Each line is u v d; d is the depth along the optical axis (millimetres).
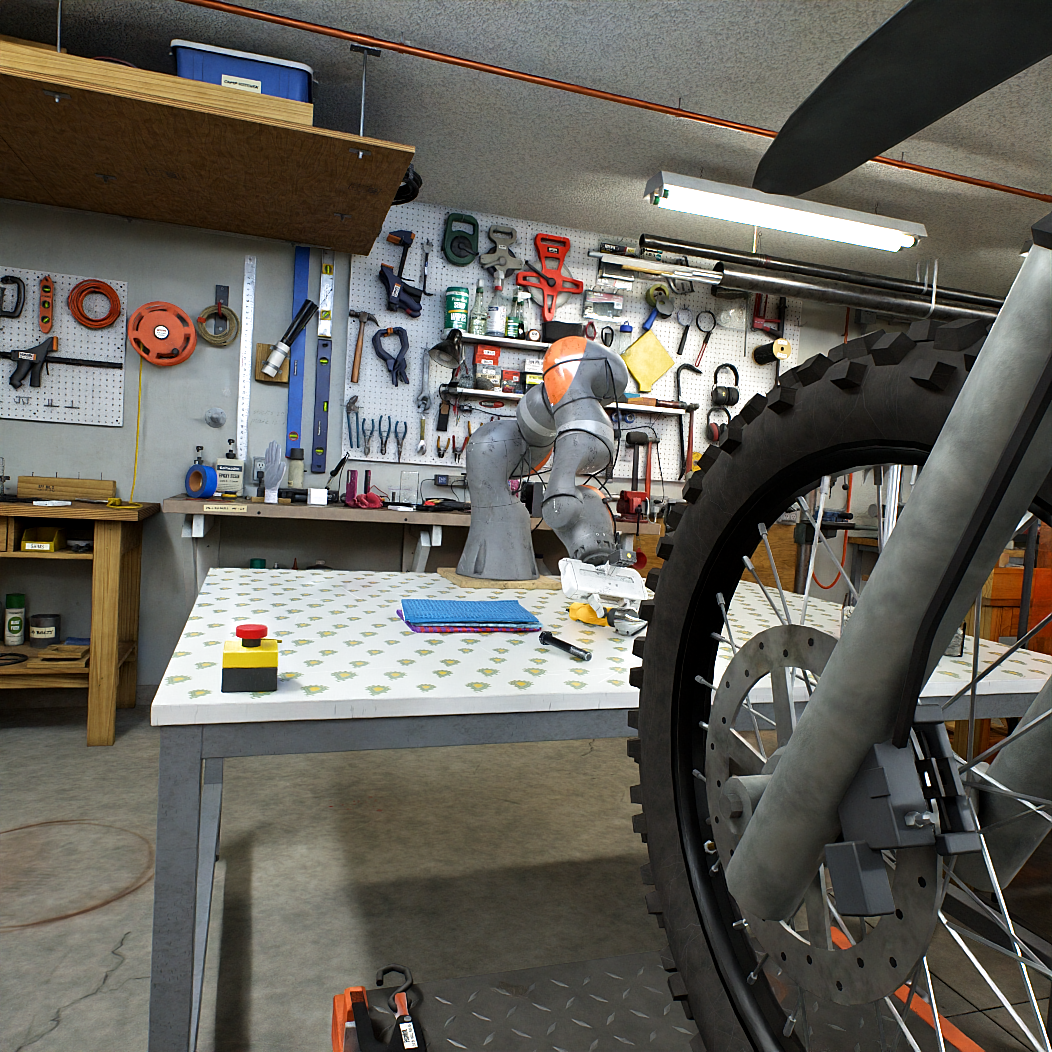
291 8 2196
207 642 1287
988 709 1407
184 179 2752
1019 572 2235
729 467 737
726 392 4162
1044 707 550
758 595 2348
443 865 2245
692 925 784
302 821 2464
